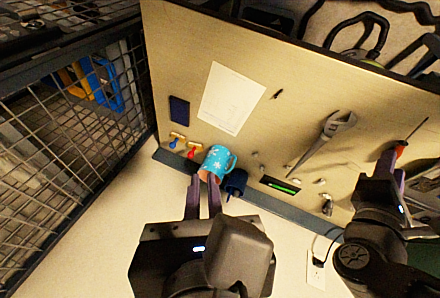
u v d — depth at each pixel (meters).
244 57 0.399
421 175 0.411
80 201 0.669
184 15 0.383
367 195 0.309
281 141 0.536
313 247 0.710
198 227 0.158
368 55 0.883
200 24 0.383
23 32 0.367
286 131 0.502
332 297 0.619
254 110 0.492
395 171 0.387
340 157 0.496
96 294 0.525
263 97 0.452
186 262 0.126
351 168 0.510
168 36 0.431
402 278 0.203
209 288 0.107
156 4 0.388
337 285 0.644
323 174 0.569
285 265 0.655
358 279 0.228
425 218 0.529
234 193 0.683
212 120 0.581
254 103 0.474
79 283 0.533
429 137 0.374
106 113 0.850
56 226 0.609
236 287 0.067
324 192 0.632
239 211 0.747
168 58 0.475
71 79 0.733
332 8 0.927
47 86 0.878
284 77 0.397
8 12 0.444
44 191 0.668
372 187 0.300
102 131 0.873
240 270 0.068
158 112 0.660
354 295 0.246
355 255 0.245
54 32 0.403
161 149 0.835
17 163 0.431
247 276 0.068
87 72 0.643
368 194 0.306
